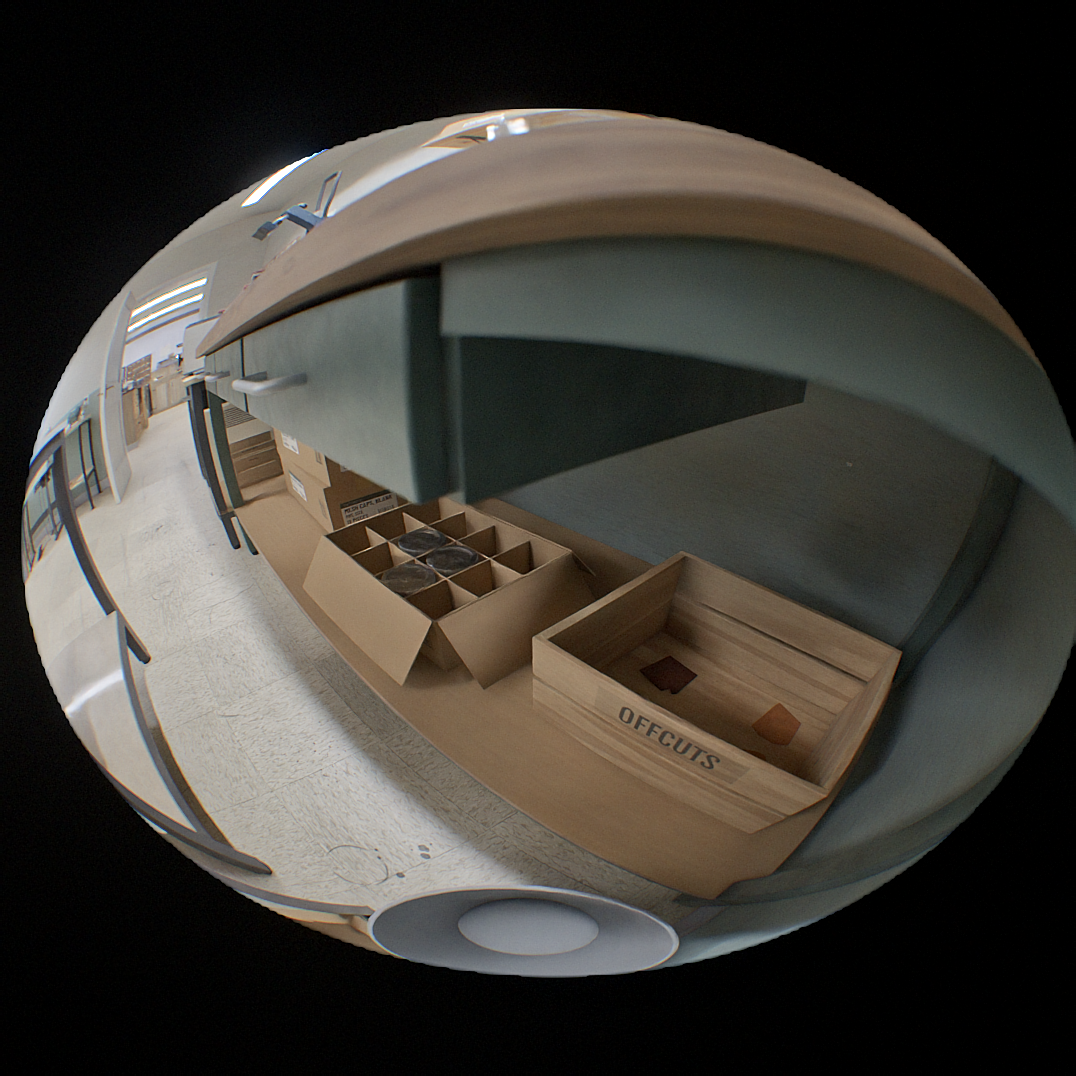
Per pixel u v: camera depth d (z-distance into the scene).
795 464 0.697
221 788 0.526
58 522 1.521
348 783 0.648
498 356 0.177
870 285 0.053
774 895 0.189
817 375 0.077
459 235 0.085
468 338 0.161
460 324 0.141
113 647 0.557
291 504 1.219
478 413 0.187
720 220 0.054
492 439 0.200
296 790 0.598
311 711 0.801
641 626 0.702
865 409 0.554
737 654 0.688
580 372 0.217
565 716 0.561
